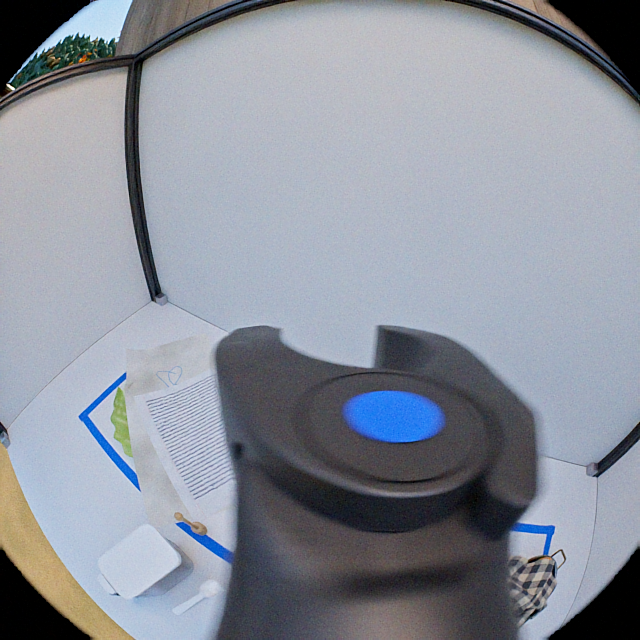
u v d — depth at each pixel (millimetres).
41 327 412
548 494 340
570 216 221
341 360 544
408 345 107
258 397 57
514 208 262
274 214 433
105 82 293
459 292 361
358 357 518
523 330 335
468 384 63
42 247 364
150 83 361
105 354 565
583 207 203
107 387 492
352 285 440
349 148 322
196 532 290
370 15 181
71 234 433
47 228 361
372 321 460
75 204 411
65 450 340
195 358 597
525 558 223
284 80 291
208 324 694
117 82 323
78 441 369
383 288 417
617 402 268
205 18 213
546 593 124
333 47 235
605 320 245
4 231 242
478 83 193
